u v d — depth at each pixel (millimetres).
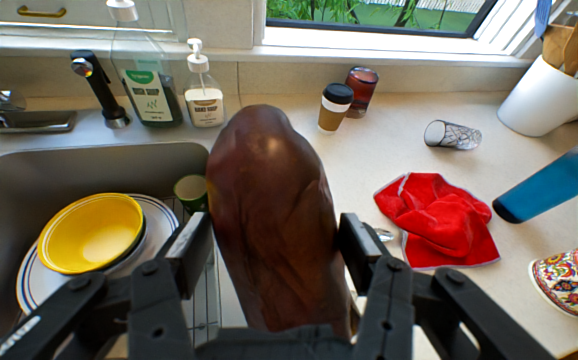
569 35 499
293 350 56
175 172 528
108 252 421
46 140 420
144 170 501
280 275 100
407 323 57
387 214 407
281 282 101
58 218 398
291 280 101
